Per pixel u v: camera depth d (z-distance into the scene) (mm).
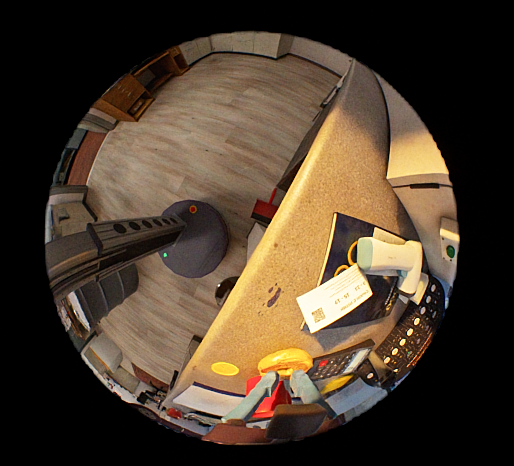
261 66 841
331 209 158
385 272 165
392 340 184
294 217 159
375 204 157
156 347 1410
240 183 1107
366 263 136
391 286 172
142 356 1493
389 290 173
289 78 890
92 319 455
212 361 197
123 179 1058
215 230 901
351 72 97
